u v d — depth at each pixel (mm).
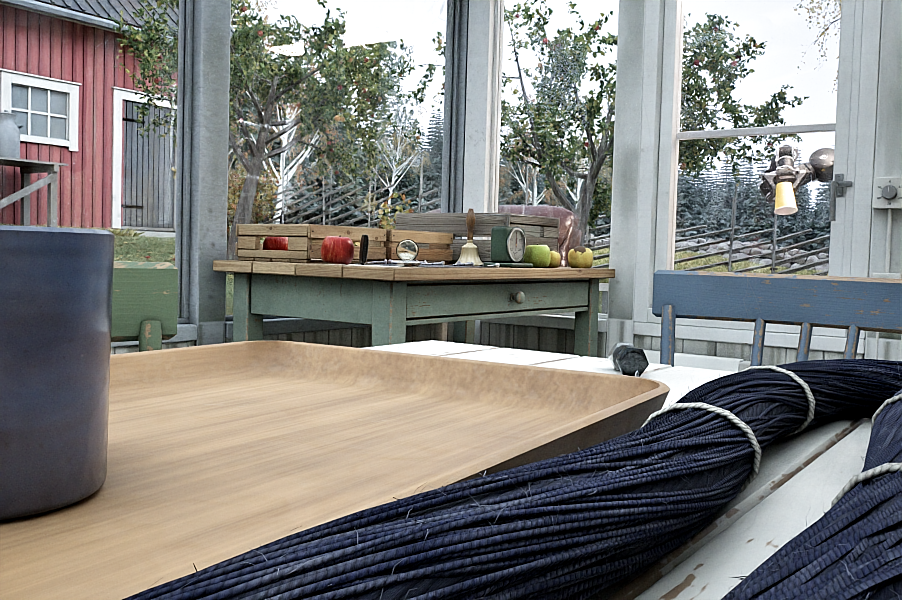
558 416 460
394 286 1794
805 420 434
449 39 2974
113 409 443
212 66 2073
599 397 470
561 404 477
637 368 661
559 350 2748
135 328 689
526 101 10046
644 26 2550
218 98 2093
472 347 841
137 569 226
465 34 2934
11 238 252
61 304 265
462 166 2954
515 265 2177
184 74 2065
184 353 534
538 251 2283
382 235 2144
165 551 240
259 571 147
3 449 255
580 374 480
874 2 2178
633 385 462
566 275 2340
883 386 498
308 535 164
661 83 2558
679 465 258
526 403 486
